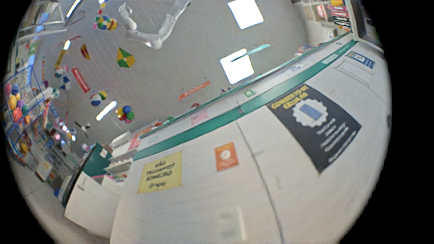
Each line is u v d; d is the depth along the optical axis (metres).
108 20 1.305
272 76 0.697
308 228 0.085
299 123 0.353
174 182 0.452
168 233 0.255
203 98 2.837
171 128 0.847
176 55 2.317
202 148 0.546
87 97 2.627
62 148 3.456
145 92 2.691
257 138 0.429
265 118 0.482
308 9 1.065
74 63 2.059
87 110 2.846
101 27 1.298
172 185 0.443
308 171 0.215
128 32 0.770
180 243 0.211
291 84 0.535
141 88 2.635
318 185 0.160
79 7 0.317
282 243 0.097
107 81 2.467
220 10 1.859
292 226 0.124
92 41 1.896
